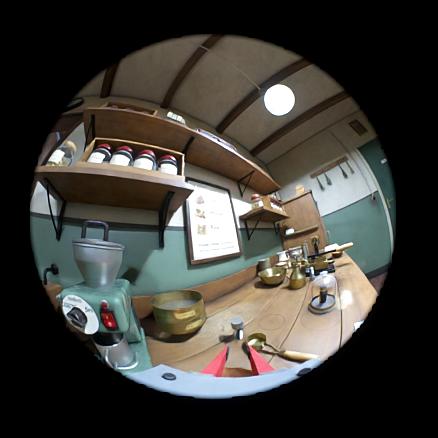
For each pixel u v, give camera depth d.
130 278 0.286
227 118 1.020
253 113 0.982
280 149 1.607
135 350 0.066
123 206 0.342
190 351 0.115
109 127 0.253
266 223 1.045
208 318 0.268
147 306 0.261
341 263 0.278
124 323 0.072
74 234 0.185
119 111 0.210
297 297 0.250
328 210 1.080
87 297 0.055
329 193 1.060
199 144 0.527
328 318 0.082
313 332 0.075
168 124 0.371
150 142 0.438
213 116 1.034
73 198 0.182
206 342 0.149
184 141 0.490
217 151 0.594
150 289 0.314
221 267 0.546
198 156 0.614
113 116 0.215
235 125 1.187
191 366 0.068
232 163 0.711
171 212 0.489
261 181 0.968
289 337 0.100
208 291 0.426
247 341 0.127
